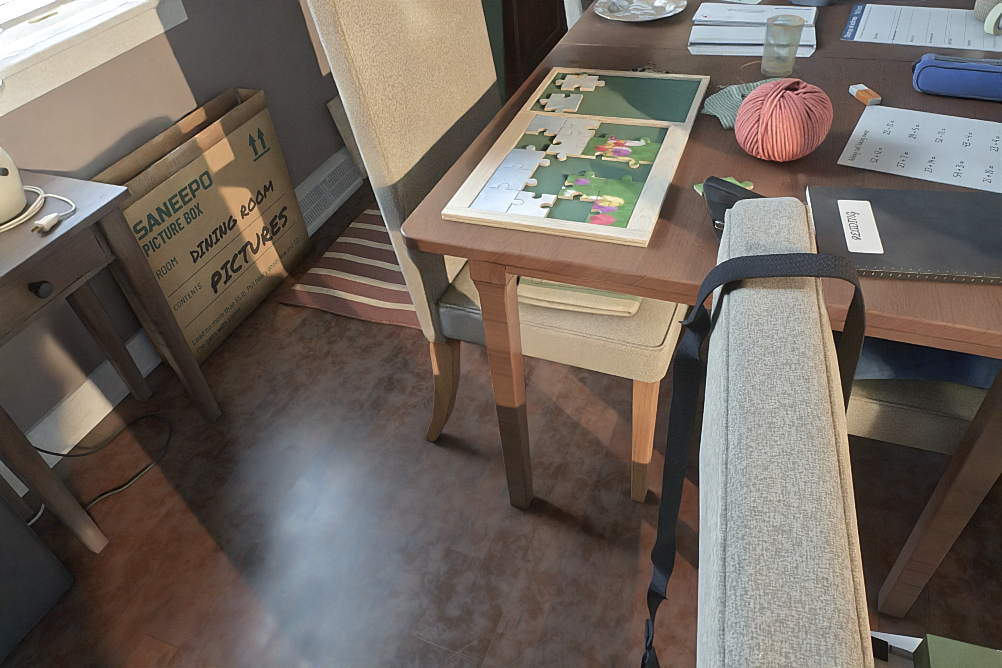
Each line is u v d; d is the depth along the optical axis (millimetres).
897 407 1071
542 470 1606
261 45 2171
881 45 1339
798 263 368
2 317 1252
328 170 2530
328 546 1508
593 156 1098
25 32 1574
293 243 2267
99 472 1720
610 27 1540
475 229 993
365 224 2434
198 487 1658
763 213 418
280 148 2121
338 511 1573
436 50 1246
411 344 1966
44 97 1578
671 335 1237
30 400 1687
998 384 920
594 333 1248
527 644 1313
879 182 990
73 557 1545
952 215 898
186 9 1887
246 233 2053
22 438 1321
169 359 1667
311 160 2509
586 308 1262
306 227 2414
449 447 1680
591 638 1311
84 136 1685
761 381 320
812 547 256
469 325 1346
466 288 1364
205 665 1339
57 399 1754
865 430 1117
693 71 1326
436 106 1274
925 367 1014
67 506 1446
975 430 972
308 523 1556
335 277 2222
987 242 852
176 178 1778
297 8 2289
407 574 1442
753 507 273
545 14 3070
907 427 1082
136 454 1753
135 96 1793
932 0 1488
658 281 881
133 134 1809
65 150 1647
